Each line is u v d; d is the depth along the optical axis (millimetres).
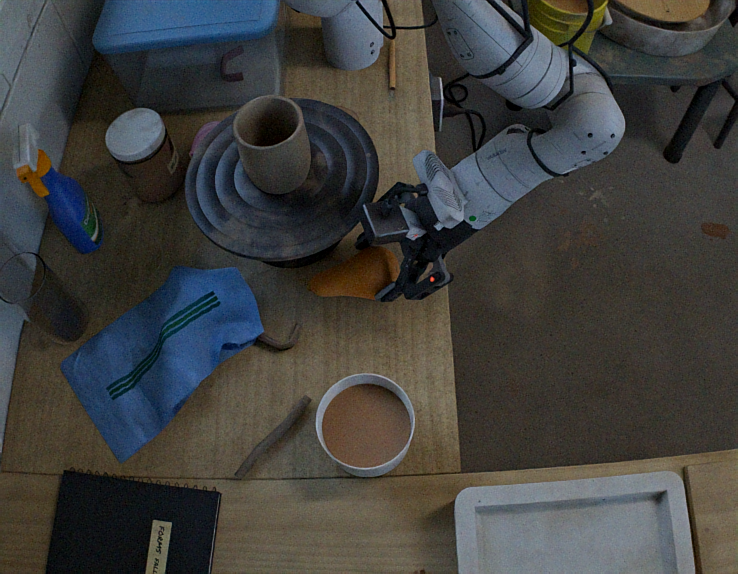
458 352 1715
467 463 1586
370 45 1006
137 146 829
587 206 1912
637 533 694
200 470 761
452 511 738
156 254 893
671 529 677
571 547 690
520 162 656
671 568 668
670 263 1825
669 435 1603
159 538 712
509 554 689
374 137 977
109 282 875
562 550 689
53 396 801
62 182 797
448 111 1544
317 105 859
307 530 730
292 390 805
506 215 1899
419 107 1003
